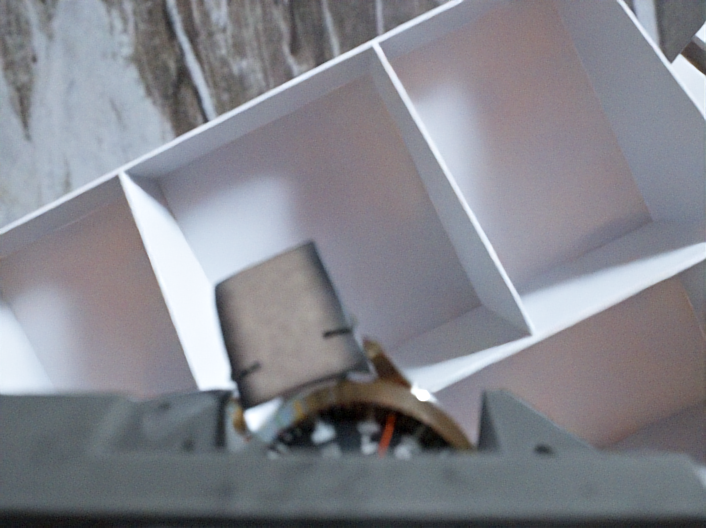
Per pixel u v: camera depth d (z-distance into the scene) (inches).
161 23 8.81
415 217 8.85
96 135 8.92
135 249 8.84
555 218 8.88
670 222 8.33
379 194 8.82
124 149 8.94
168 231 8.21
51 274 8.86
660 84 7.13
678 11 8.79
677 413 9.11
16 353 8.53
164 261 7.49
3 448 2.09
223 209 8.81
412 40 8.16
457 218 7.53
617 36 7.52
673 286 8.97
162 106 8.89
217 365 7.56
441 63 8.69
